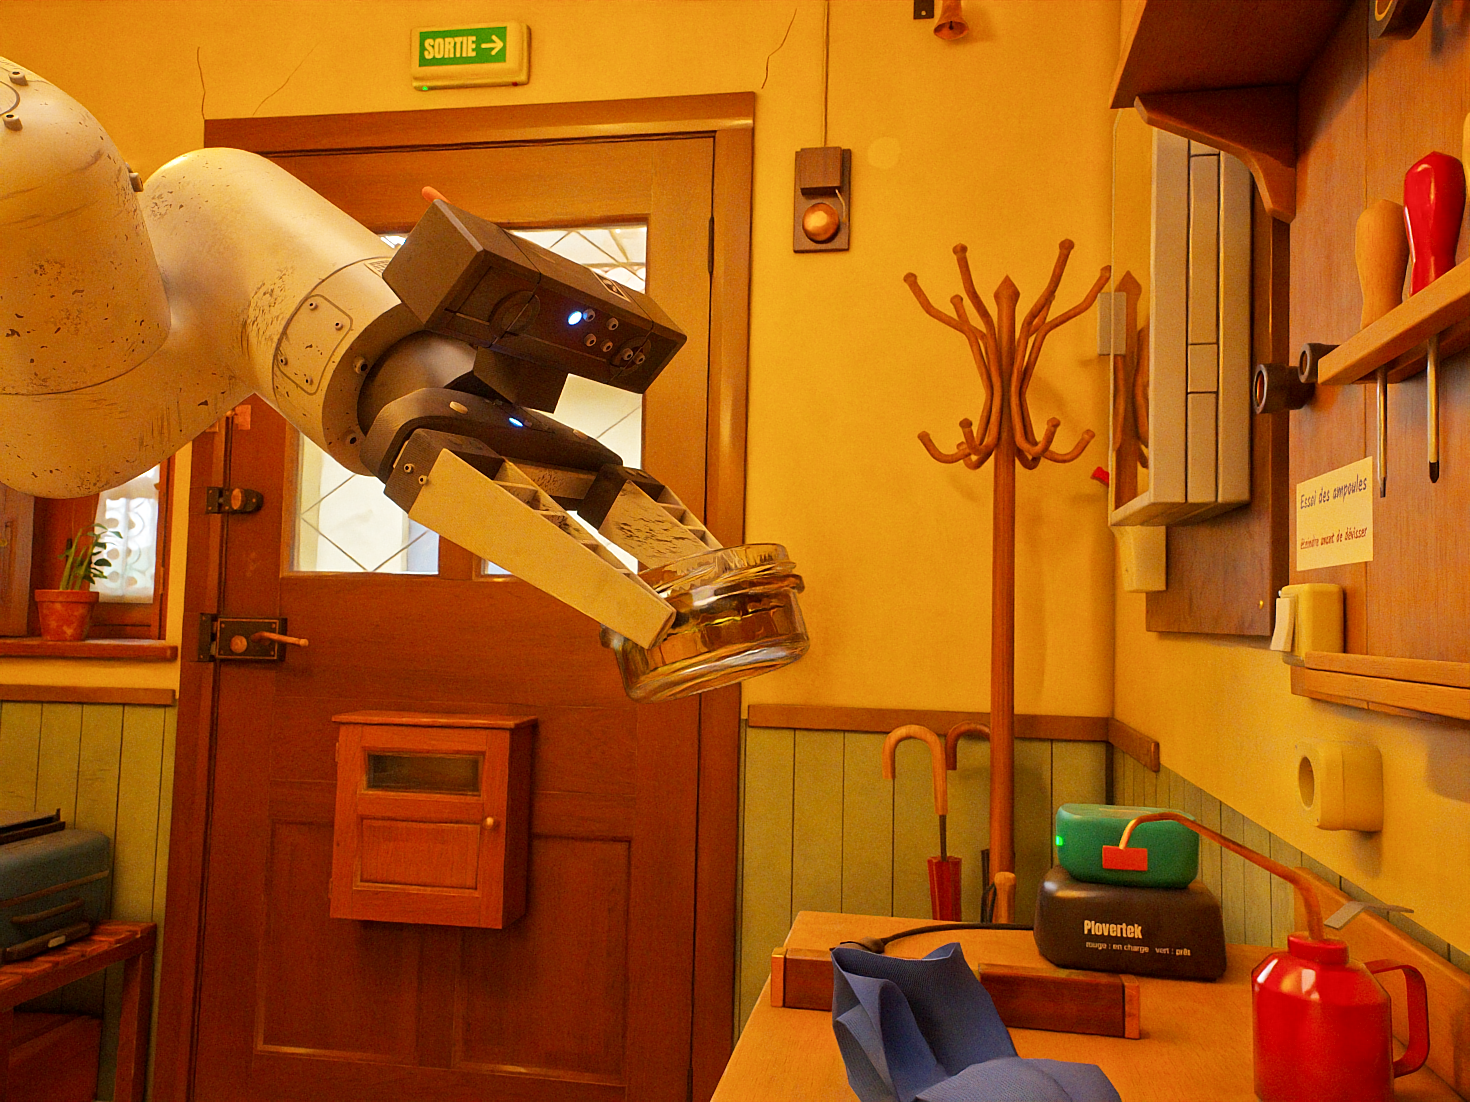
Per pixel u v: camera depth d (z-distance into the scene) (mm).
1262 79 1005
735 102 2252
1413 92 765
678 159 2282
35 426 382
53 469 397
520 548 321
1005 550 1899
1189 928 892
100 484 409
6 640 2452
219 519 2399
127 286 373
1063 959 908
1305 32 928
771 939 2155
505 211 2341
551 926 2241
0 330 354
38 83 358
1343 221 887
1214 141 1025
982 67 2184
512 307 342
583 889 2234
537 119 2324
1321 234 936
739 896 2171
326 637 2354
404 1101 2263
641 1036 2188
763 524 2205
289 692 2361
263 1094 2316
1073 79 2153
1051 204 2146
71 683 2448
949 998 689
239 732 2375
